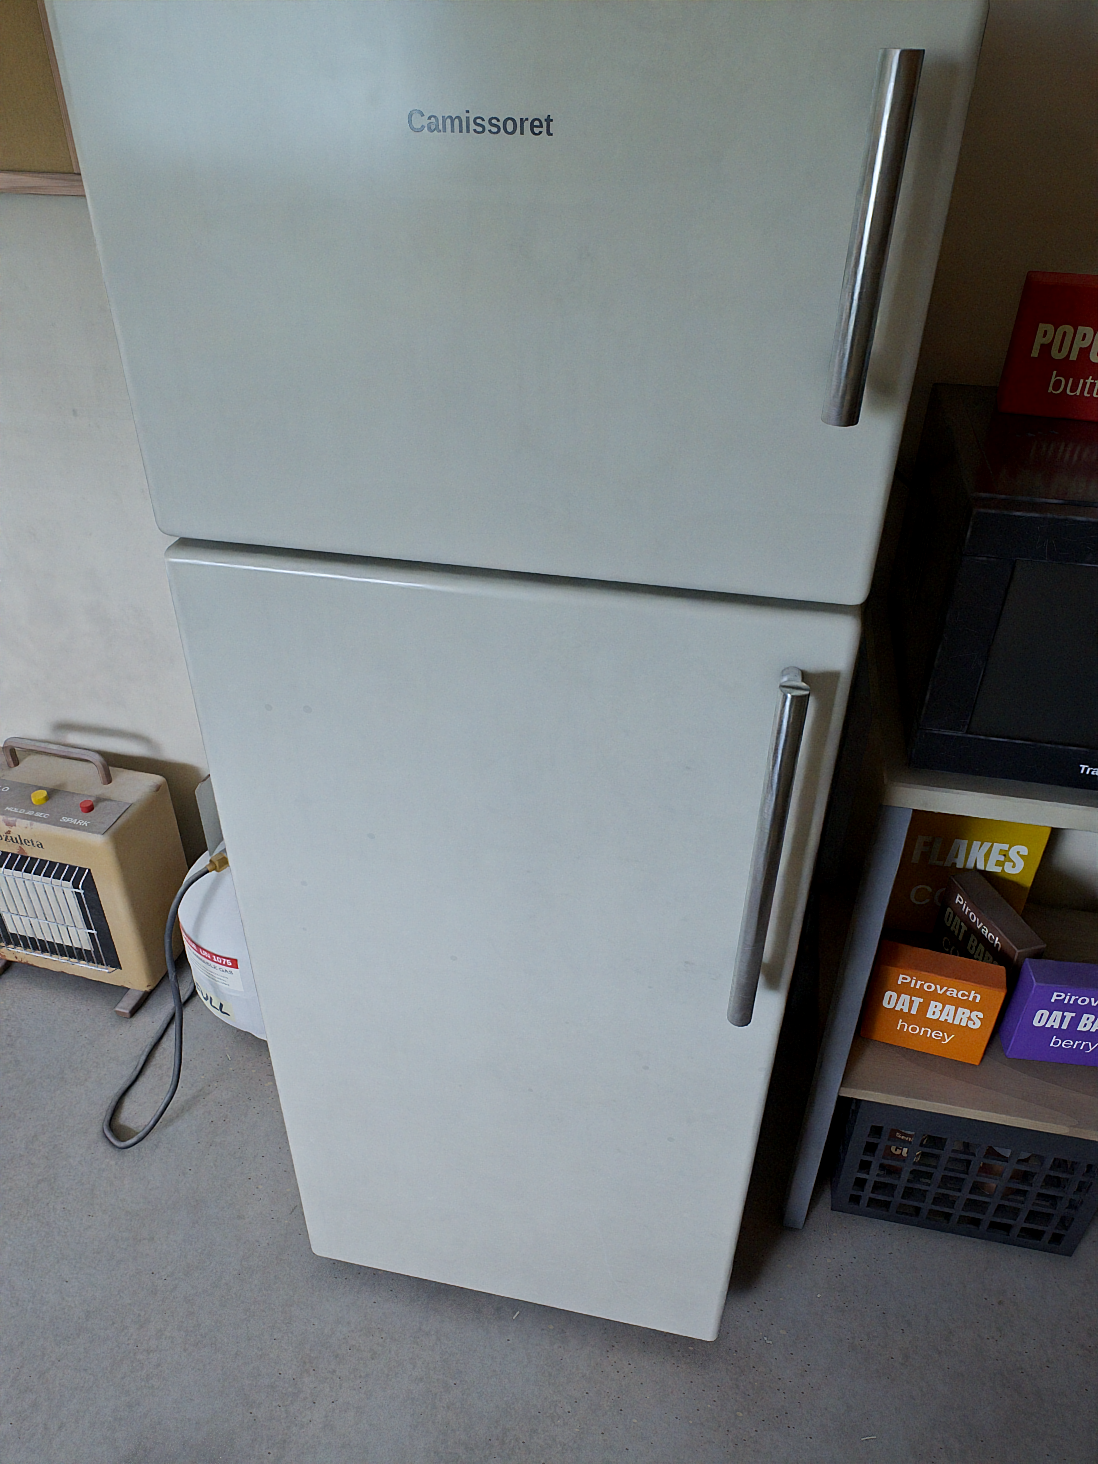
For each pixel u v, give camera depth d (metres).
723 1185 1.134
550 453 0.717
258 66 0.622
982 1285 1.429
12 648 1.763
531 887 0.947
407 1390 1.311
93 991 1.843
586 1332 1.372
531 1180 1.204
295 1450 1.255
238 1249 1.459
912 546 1.185
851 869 1.655
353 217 0.658
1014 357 1.068
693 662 0.784
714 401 0.675
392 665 0.843
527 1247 1.285
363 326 0.695
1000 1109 1.291
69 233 1.348
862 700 1.431
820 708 0.784
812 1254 1.462
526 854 0.926
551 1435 1.271
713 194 0.610
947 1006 1.306
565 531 0.747
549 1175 1.191
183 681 1.725
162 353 0.736
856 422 0.610
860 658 1.414
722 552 0.731
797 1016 1.792
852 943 1.175
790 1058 1.740
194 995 1.838
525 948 0.993
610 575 0.760
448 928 1.000
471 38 0.592
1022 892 1.472
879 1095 1.311
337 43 0.607
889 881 1.116
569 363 0.681
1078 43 1.033
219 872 1.609
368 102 0.621
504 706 0.843
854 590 0.727
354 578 0.807
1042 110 1.068
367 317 0.692
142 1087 1.679
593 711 0.827
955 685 0.979
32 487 1.576
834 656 0.758
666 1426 1.281
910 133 0.532
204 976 1.635
